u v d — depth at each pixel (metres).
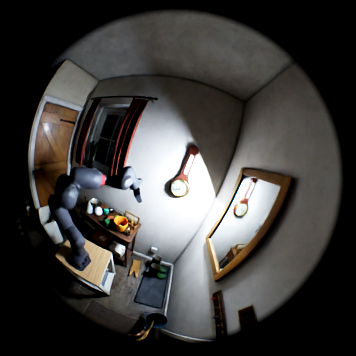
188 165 0.907
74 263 0.251
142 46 0.293
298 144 0.175
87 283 0.310
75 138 1.014
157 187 1.011
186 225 1.060
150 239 1.149
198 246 0.840
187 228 1.067
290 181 0.205
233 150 0.880
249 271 0.211
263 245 0.239
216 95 0.786
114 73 0.691
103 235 1.080
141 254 1.230
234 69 0.384
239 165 0.720
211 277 0.399
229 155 0.893
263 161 0.437
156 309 0.392
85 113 0.930
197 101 0.824
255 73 0.293
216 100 0.799
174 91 0.820
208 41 0.183
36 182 0.391
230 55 0.250
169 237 1.113
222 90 0.754
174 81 0.791
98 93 0.860
